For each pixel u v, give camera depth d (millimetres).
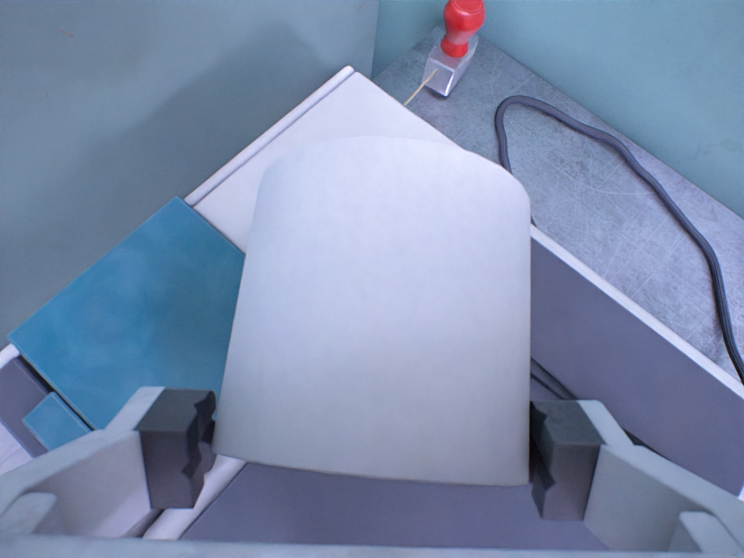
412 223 88
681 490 77
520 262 99
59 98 265
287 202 97
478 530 226
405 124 296
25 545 55
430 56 406
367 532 221
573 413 98
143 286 240
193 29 307
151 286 241
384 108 299
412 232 87
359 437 77
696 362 266
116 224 370
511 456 87
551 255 281
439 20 490
